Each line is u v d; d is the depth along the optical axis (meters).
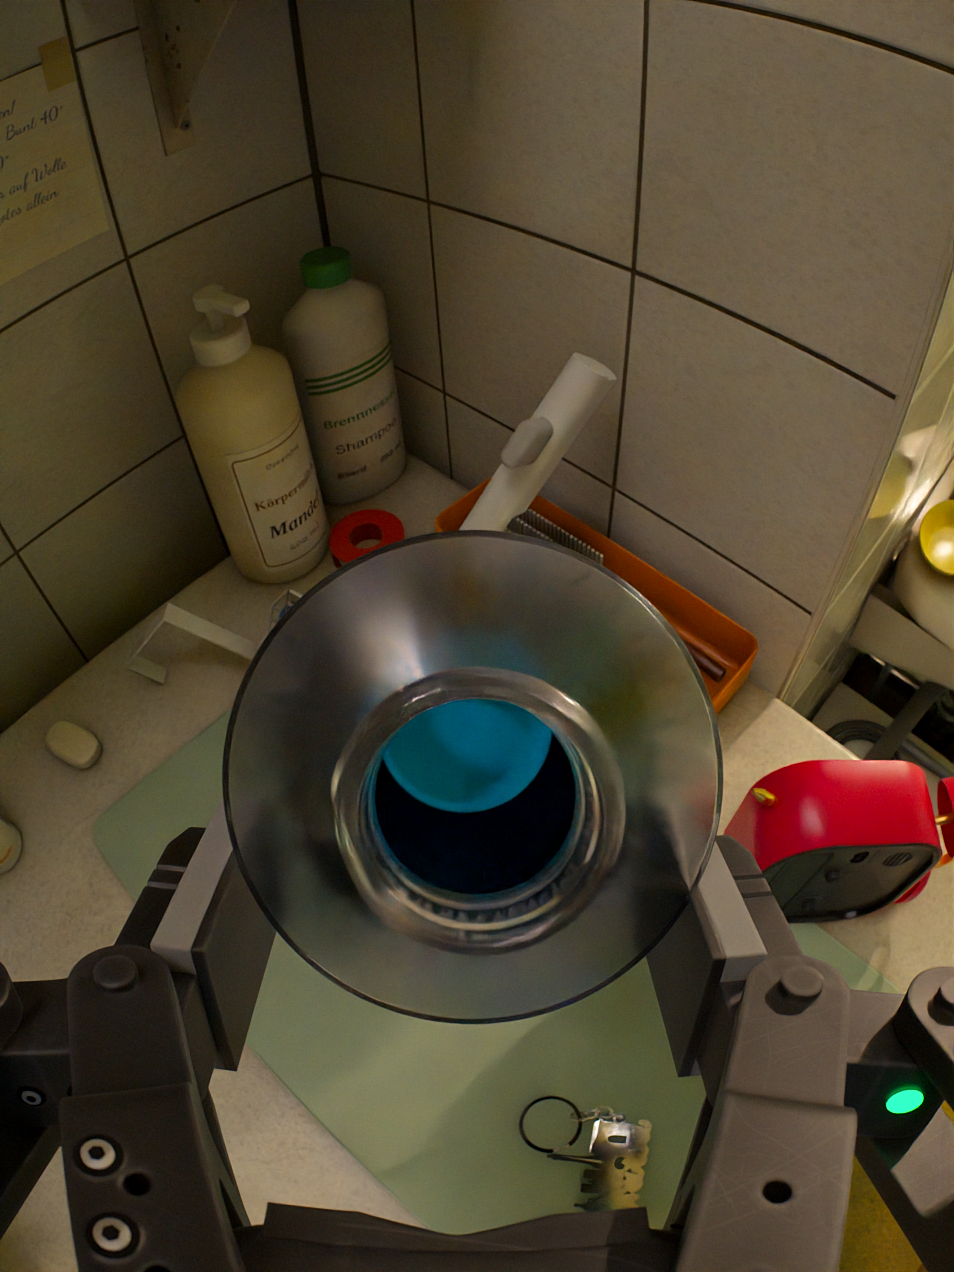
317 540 0.518
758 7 0.210
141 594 0.588
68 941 0.376
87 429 0.467
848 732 0.792
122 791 0.434
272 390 0.416
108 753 0.450
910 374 0.278
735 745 0.438
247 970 0.095
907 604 0.553
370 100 0.390
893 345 0.276
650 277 0.352
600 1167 0.297
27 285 0.371
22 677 0.533
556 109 0.314
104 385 0.458
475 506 0.426
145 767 0.444
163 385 0.495
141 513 0.544
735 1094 0.055
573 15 0.266
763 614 0.444
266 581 0.521
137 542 0.556
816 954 0.356
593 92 0.293
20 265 0.359
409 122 0.384
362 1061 0.337
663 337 0.370
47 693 0.561
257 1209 0.291
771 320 0.316
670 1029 0.093
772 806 0.318
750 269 0.306
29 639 0.521
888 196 0.232
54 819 0.422
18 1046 0.063
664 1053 0.333
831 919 0.363
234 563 0.540
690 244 0.320
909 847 0.302
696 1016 0.083
